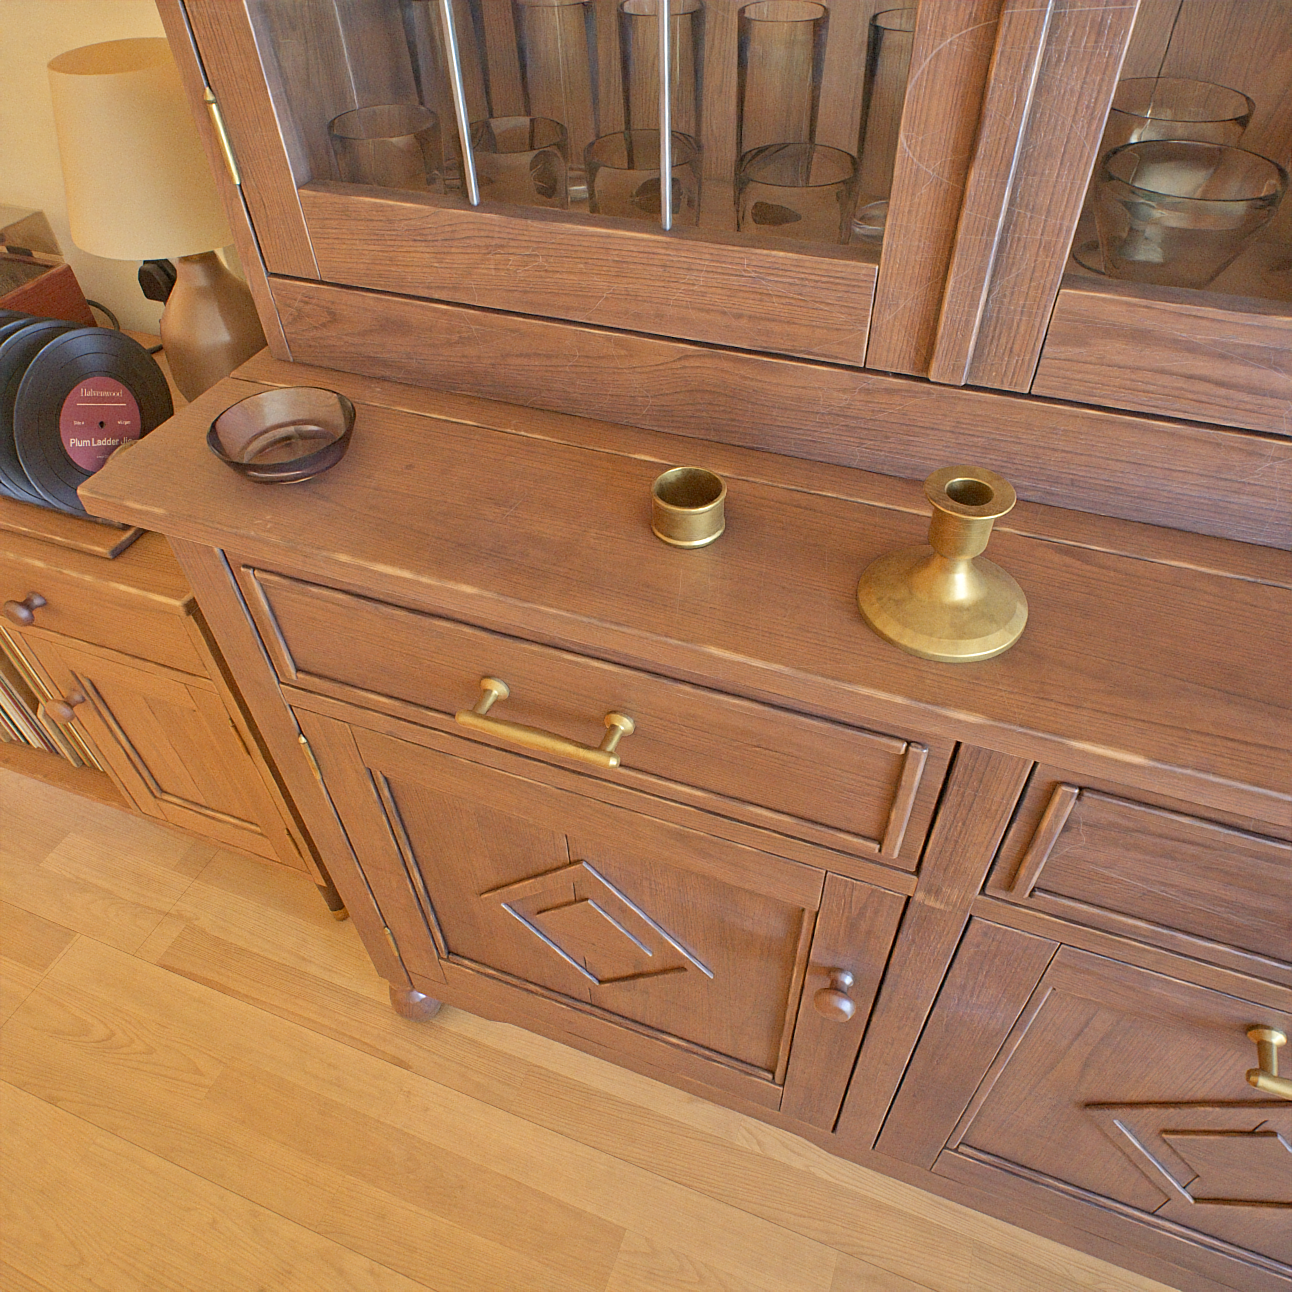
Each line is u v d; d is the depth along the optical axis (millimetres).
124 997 1316
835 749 591
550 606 553
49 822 1526
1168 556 570
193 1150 1174
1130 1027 692
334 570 602
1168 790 471
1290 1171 736
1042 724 481
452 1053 1250
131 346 898
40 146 1129
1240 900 550
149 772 1221
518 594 561
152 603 882
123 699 1100
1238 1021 626
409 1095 1213
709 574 569
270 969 1339
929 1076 839
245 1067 1244
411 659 696
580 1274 1071
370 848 948
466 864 914
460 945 1058
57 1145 1182
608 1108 1196
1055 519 598
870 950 734
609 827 753
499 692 672
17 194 1194
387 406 717
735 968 855
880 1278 1061
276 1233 1108
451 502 627
